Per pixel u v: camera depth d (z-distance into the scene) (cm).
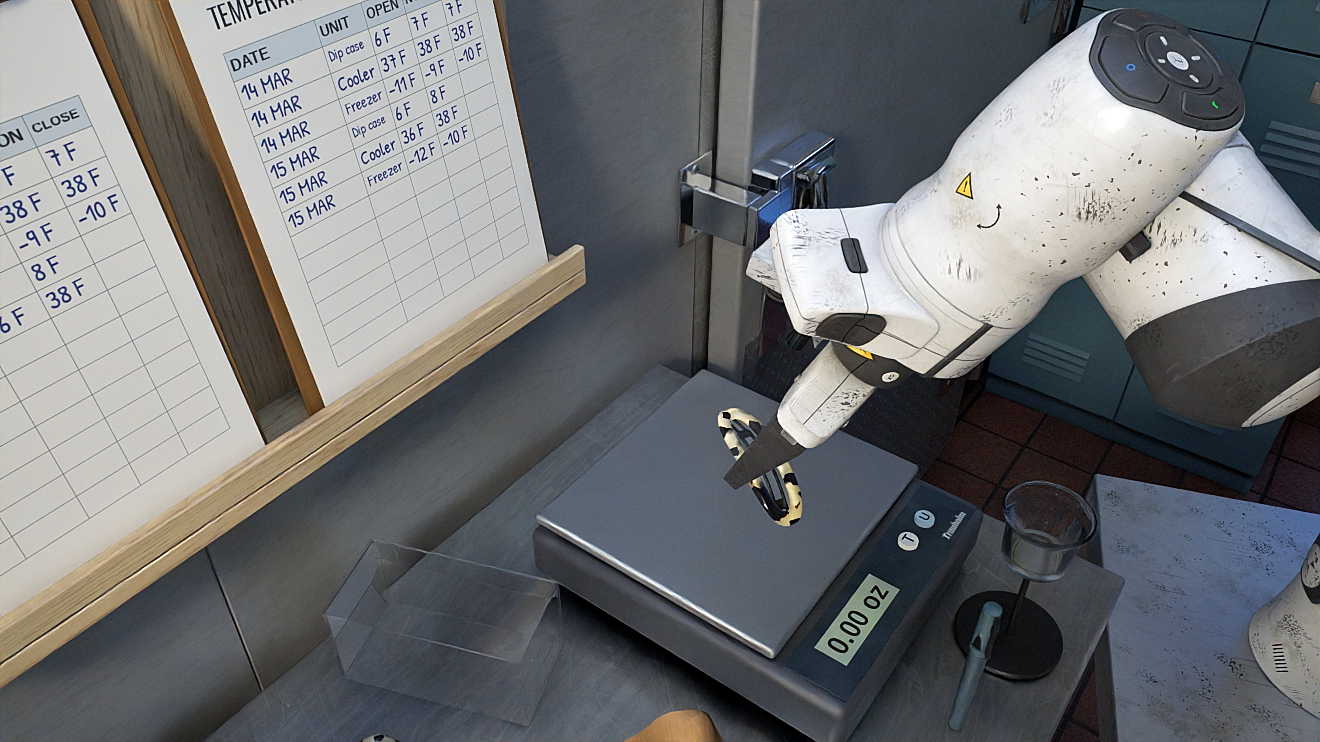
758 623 73.6
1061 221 43.2
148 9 51.9
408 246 67.6
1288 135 180.6
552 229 88.4
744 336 118.6
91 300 51.9
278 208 59.2
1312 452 233.1
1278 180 185.2
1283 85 177.2
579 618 83.4
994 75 158.7
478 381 87.9
